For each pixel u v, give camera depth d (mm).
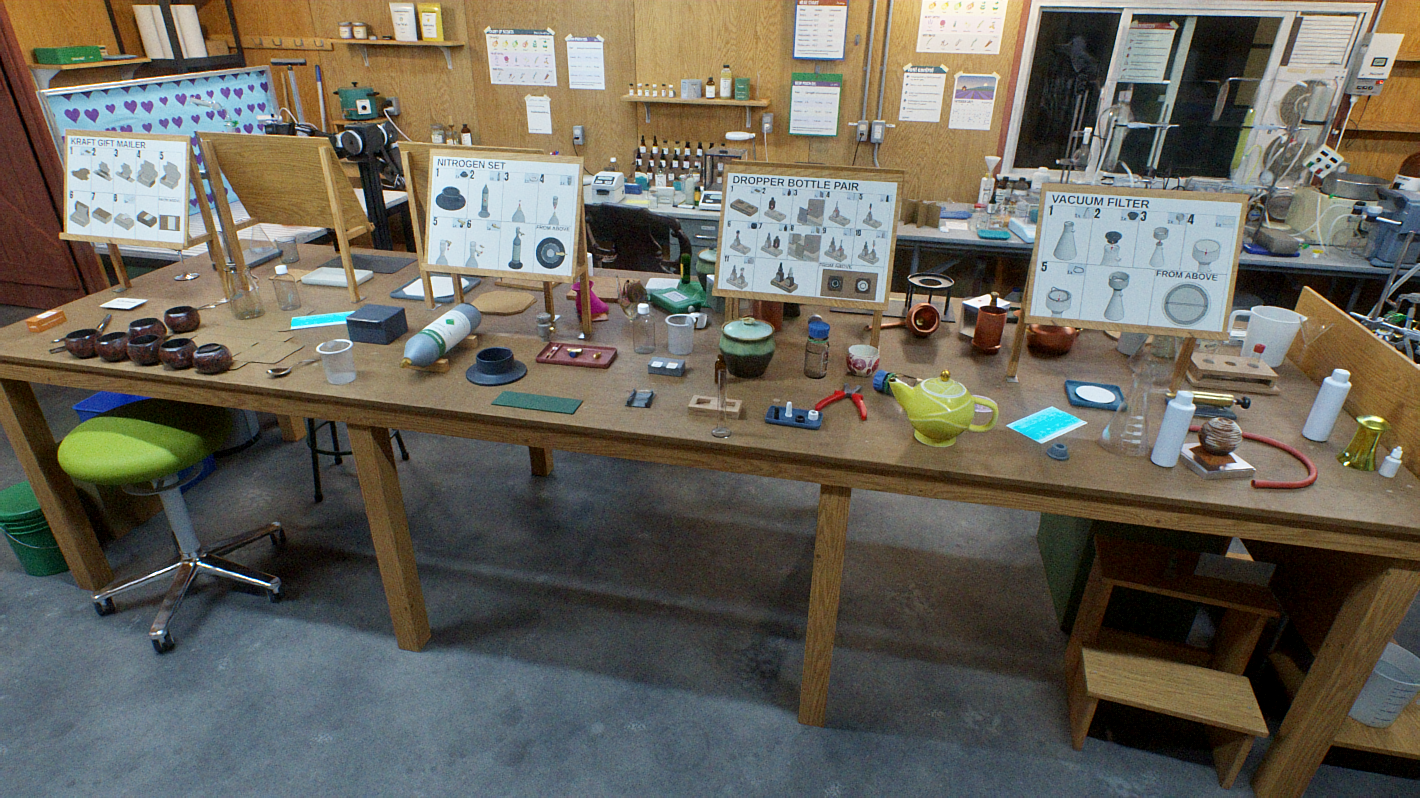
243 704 2143
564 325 2319
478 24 4516
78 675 2224
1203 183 3897
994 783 1959
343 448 3342
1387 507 1538
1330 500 1557
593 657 2313
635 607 2503
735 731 2088
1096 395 1930
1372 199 3574
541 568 2666
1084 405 1896
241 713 2117
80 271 4524
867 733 2087
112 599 2445
